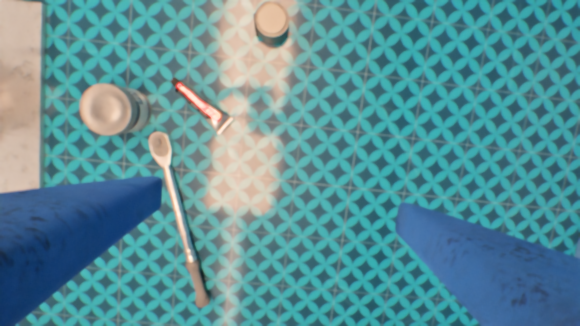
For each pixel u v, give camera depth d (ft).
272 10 1.623
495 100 1.895
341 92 1.857
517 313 0.177
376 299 2.051
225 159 1.889
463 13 1.817
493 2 1.814
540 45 1.858
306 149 1.897
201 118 1.851
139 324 2.019
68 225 0.196
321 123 1.879
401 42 1.829
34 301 0.170
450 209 1.982
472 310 0.216
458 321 2.094
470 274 0.222
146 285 1.984
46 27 1.751
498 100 1.895
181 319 2.024
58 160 1.856
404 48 1.834
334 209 1.956
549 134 1.936
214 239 1.957
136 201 0.287
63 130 1.833
